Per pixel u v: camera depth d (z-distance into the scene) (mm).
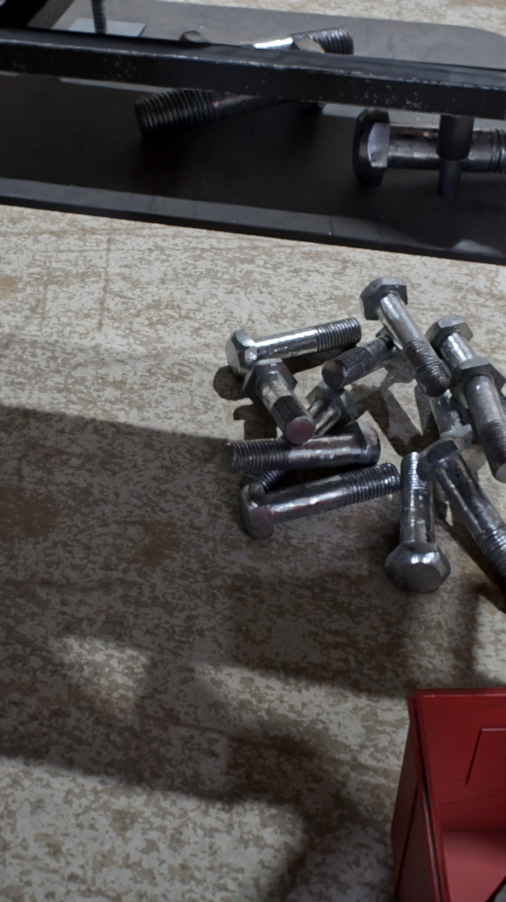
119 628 839
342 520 913
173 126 732
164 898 689
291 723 777
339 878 696
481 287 1142
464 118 636
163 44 661
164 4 900
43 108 775
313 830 719
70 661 818
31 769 755
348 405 964
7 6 706
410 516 872
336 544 895
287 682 801
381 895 688
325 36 788
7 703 793
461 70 629
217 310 1123
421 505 880
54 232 1231
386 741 765
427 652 818
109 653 822
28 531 911
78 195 691
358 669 808
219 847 712
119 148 733
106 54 659
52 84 801
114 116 765
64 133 749
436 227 658
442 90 624
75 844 715
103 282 1161
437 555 828
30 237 1225
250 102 736
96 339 1092
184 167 713
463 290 1139
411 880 616
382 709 783
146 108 721
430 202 678
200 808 732
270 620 841
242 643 827
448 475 877
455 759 639
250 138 739
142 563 884
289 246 1203
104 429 998
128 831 721
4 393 1036
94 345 1085
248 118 759
